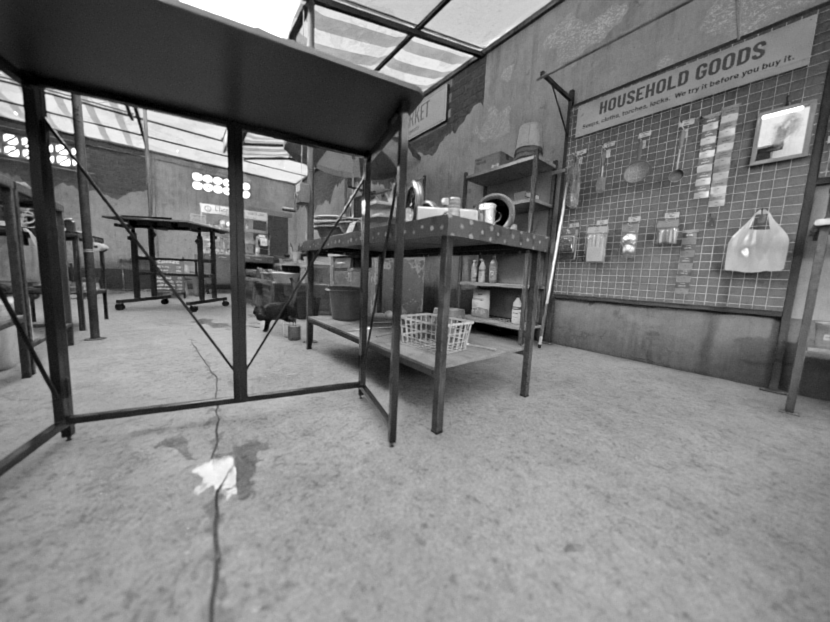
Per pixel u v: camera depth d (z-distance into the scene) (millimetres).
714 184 1785
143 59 703
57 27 618
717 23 1791
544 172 2645
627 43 2148
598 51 2295
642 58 2082
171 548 574
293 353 1965
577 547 616
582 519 691
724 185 1753
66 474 761
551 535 644
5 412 1051
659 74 1977
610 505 739
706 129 1806
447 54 3073
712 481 850
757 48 1636
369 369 1707
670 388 1618
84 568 530
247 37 622
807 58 1509
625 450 989
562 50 2506
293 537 610
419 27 2562
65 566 532
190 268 6949
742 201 1703
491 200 1379
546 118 2634
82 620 453
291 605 487
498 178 2870
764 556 616
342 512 680
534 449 971
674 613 501
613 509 727
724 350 1816
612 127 2200
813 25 1491
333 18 2285
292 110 897
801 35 1521
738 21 1419
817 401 1523
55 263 841
